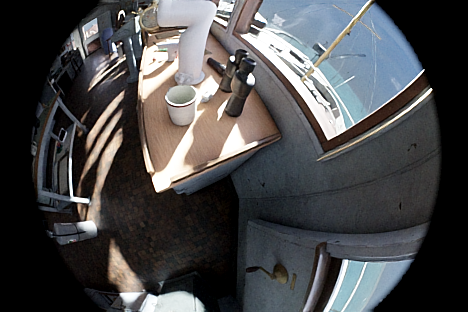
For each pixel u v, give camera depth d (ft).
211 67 1.480
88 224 1.216
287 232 1.064
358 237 0.398
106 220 1.907
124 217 2.311
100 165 2.427
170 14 0.366
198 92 1.215
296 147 1.208
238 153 1.000
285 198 1.529
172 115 0.863
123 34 1.329
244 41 1.331
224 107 1.218
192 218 3.157
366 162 0.523
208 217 3.322
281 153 1.455
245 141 1.162
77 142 1.926
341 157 0.740
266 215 1.909
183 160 0.913
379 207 0.351
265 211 1.970
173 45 1.049
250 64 0.751
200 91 1.229
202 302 1.236
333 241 0.534
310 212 1.058
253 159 2.148
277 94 1.238
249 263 1.572
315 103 1.006
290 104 1.120
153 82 1.080
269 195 1.916
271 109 1.410
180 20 0.472
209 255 2.826
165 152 0.883
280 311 0.453
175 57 1.268
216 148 1.042
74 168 1.606
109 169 2.581
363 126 0.494
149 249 2.243
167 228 2.771
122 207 2.403
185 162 0.913
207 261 2.714
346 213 0.642
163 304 0.798
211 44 1.884
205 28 0.642
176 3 0.291
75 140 1.854
